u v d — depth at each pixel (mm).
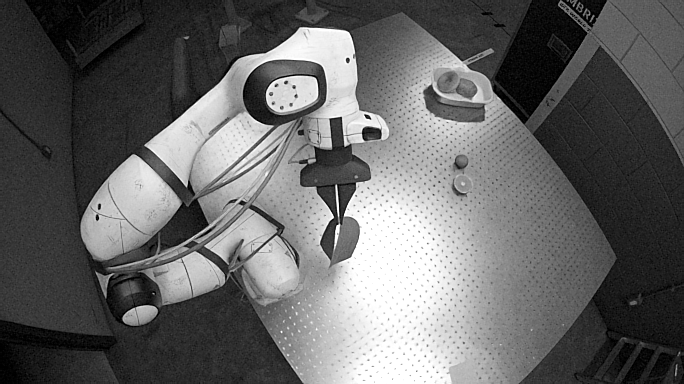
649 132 812
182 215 1858
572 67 1078
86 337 1202
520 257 1004
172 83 1230
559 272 973
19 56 1206
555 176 1125
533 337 887
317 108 421
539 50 1536
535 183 1113
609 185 1182
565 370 1416
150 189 342
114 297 349
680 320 738
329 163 498
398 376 866
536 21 1418
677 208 747
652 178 878
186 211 1868
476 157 1156
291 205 1087
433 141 1181
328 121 447
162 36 2576
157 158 352
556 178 1121
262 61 370
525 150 1170
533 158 1156
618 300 1328
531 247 1016
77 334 1130
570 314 906
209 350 1542
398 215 1071
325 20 2531
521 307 934
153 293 405
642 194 972
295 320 940
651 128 792
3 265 715
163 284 490
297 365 882
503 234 1042
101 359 1430
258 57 394
